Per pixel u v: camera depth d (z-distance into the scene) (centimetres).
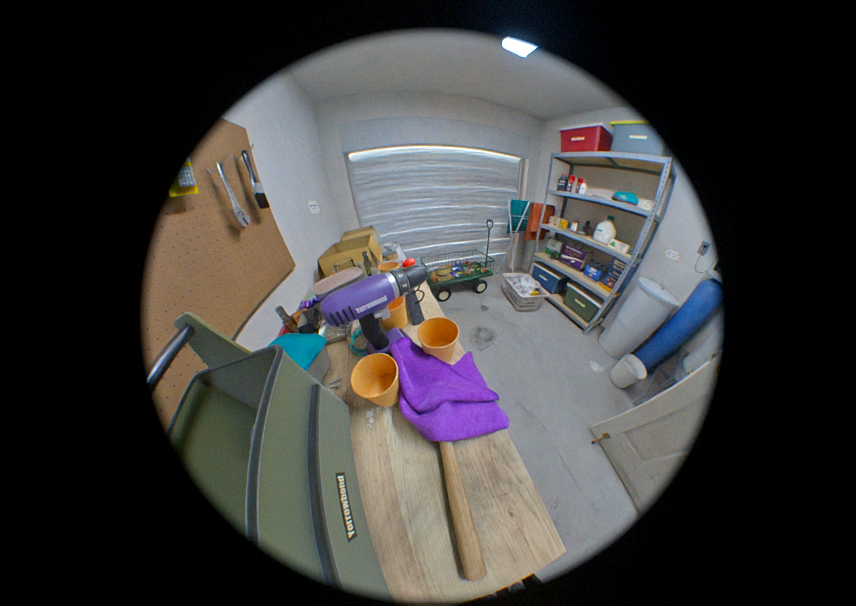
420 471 19.3
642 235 59.1
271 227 41.6
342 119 76.9
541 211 147.5
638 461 32.1
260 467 6.2
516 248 236.4
